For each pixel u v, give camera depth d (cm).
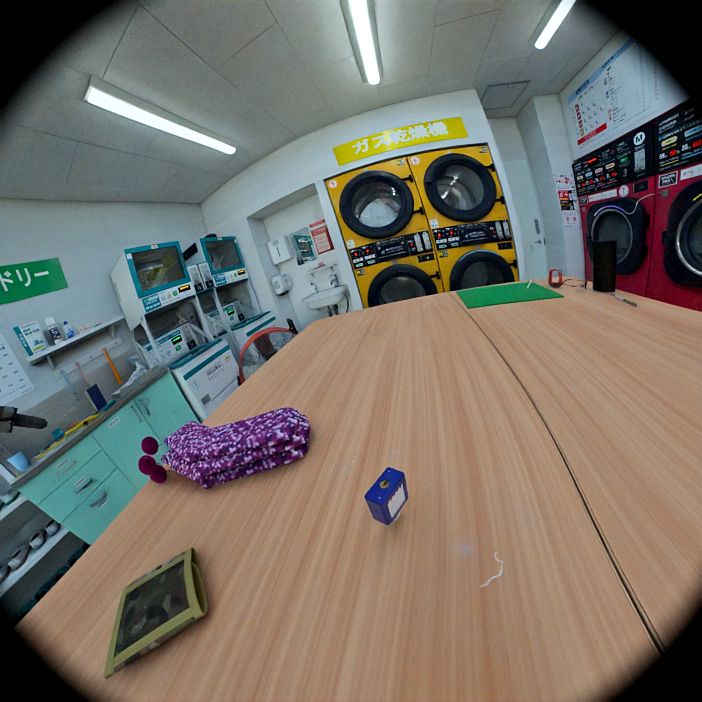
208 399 154.7
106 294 114.8
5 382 45.6
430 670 6.3
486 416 29.0
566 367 29.6
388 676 6.5
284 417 35.3
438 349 52.8
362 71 80.3
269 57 56.7
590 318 39.2
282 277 251.0
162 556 17.5
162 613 9.6
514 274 176.7
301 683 6.5
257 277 243.9
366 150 155.3
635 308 33.2
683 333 18.3
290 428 32.3
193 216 204.3
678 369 14.6
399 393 41.8
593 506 11.0
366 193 234.5
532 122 112.2
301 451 33.2
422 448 28.4
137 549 18.0
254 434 32.2
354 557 17.2
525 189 172.9
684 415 10.3
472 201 207.4
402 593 12.5
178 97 58.7
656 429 11.8
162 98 54.0
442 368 44.7
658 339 21.2
